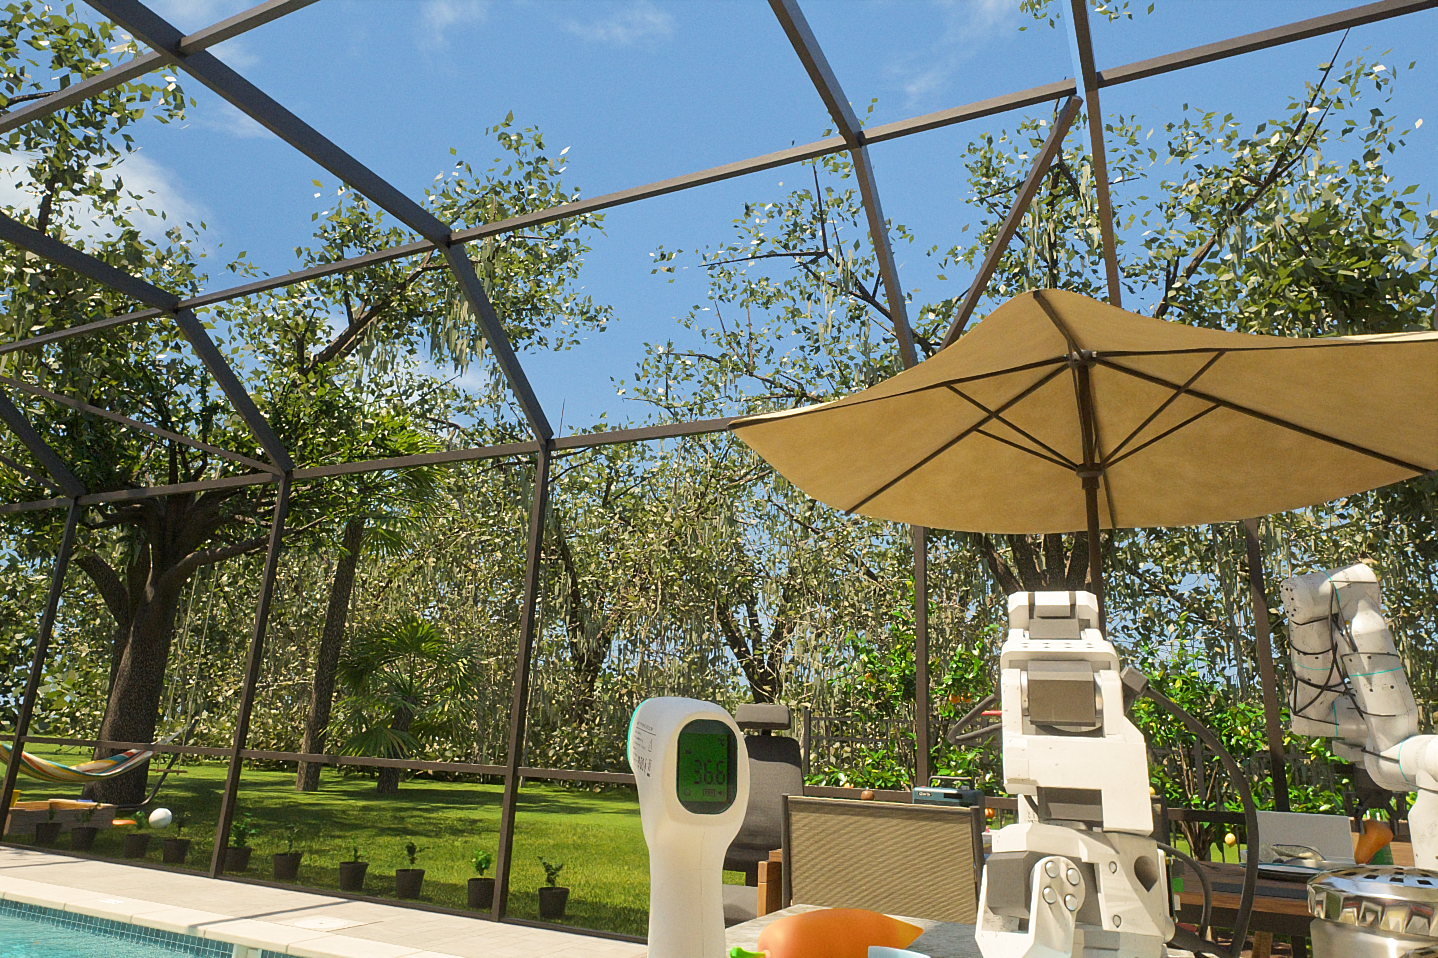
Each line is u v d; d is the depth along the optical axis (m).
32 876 6.352
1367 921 0.355
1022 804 0.614
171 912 5.365
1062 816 0.404
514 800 5.735
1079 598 0.575
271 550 7.234
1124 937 0.388
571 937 5.194
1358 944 0.356
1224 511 3.918
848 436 3.495
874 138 4.487
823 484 3.802
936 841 2.372
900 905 2.397
